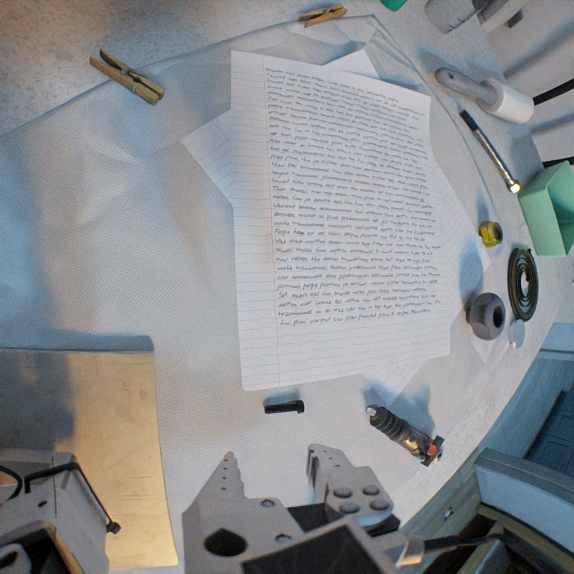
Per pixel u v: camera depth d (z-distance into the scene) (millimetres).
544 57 479
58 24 194
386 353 298
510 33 497
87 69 204
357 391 288
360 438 289
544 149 566
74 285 208
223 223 247
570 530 1242
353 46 297
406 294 307
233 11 249
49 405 191
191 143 237
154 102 220
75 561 99
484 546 1543
